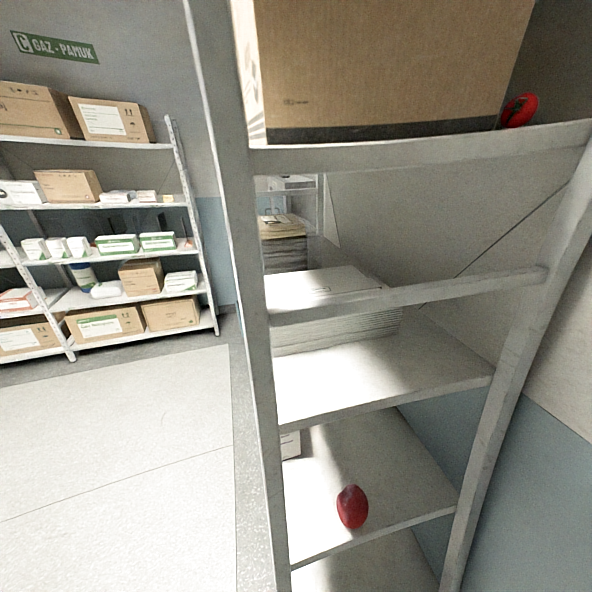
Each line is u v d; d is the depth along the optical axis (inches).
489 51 14.33
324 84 13.02
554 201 17.85
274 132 13.25
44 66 87.23
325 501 28.37
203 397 87.22
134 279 99.44
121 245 93.55
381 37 12.93
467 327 25.10
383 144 12.24
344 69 13.01
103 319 102.66
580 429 18.70
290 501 28.45
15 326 97.65
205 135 101.21
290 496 28.81
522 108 15.44
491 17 13.81
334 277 30.66
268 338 13.43
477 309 23.82
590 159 14.67
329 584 35.72
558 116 17.39
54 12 84.18
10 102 76.47
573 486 19.82
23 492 68.36
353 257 45.47
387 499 28.49
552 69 17.57
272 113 12.94
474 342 24.67
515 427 22.59
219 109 9.27
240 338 113.07
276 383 20.86
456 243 24.86
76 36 86.36
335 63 12.84
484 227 22.17
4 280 105.58
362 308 14.46
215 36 8.63
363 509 25.71
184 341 112.68
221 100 9.20
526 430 21.82
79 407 87.02
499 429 22.21
